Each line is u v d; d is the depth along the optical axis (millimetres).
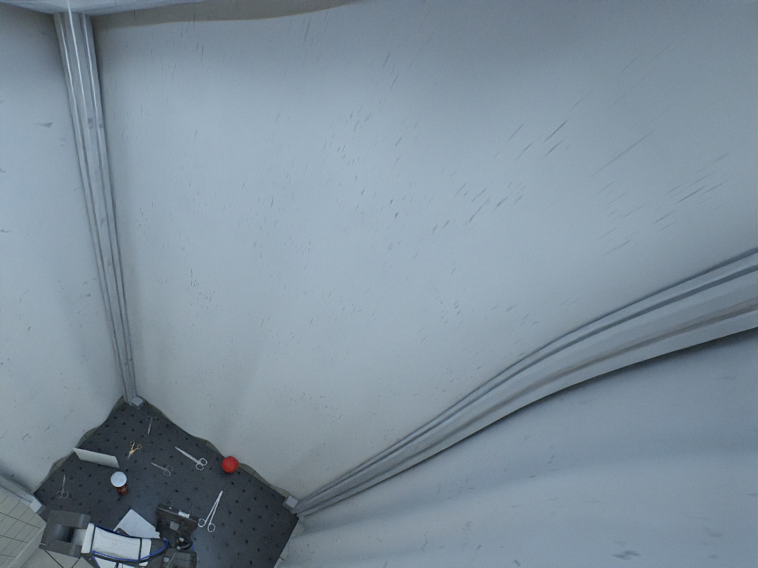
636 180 184
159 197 453
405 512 425
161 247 538
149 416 1126
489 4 173
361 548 508
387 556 410
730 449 160
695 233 184
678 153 175
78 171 455
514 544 220
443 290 299
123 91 337
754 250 180
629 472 176
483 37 179
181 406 975
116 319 753
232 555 867
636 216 190
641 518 168
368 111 222
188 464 1026
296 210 344
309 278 406
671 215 185
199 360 739
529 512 223
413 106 208
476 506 283
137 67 302
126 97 341
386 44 193
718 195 176
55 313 625
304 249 377
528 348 265
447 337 335
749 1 152
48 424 839
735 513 150
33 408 743
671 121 171
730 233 180
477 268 259
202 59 263
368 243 325
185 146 357
